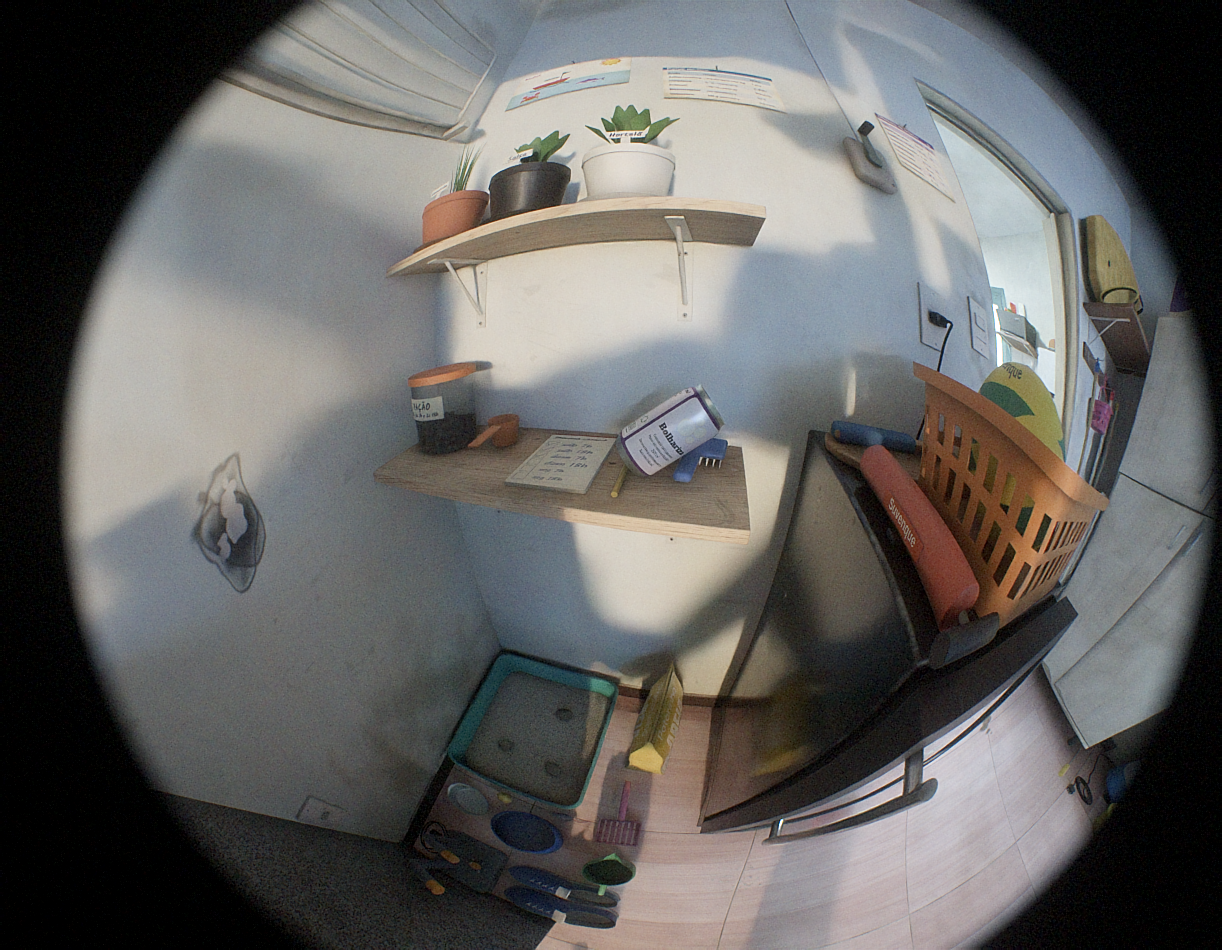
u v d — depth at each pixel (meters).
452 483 0.430
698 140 0.336
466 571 0.807
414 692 0.533
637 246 0.462
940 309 0.344
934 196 0.186
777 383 0.509
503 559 0.789
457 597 0.764
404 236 0.383
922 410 0.450
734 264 0.445
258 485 0.185
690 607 0.728
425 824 0.243
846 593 0.281
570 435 0.573
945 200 0.169
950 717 0.066
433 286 0.535
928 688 0.102
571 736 0.744
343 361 0.361
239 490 0.132
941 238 0.256
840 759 0.150
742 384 0.523
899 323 0.403
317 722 0.162
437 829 0.252
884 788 0.243
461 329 0.574
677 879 0.235
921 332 0.387
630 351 0.538
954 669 0.109
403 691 0.495
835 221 0.358
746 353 0.502
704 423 0.399
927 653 0.126
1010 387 0.127
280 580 0.220
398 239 0.371
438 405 0.479
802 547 0.471
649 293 0.493
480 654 0.852
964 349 0.359
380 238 0.321
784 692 0.375
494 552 0.787
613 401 0.578
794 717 0.302
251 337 0.101
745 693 0.609
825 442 0.437
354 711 0.303
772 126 0.270
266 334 0.139
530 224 0.321
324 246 0.185
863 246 0.363
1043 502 0.056
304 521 0.306
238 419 0.118
